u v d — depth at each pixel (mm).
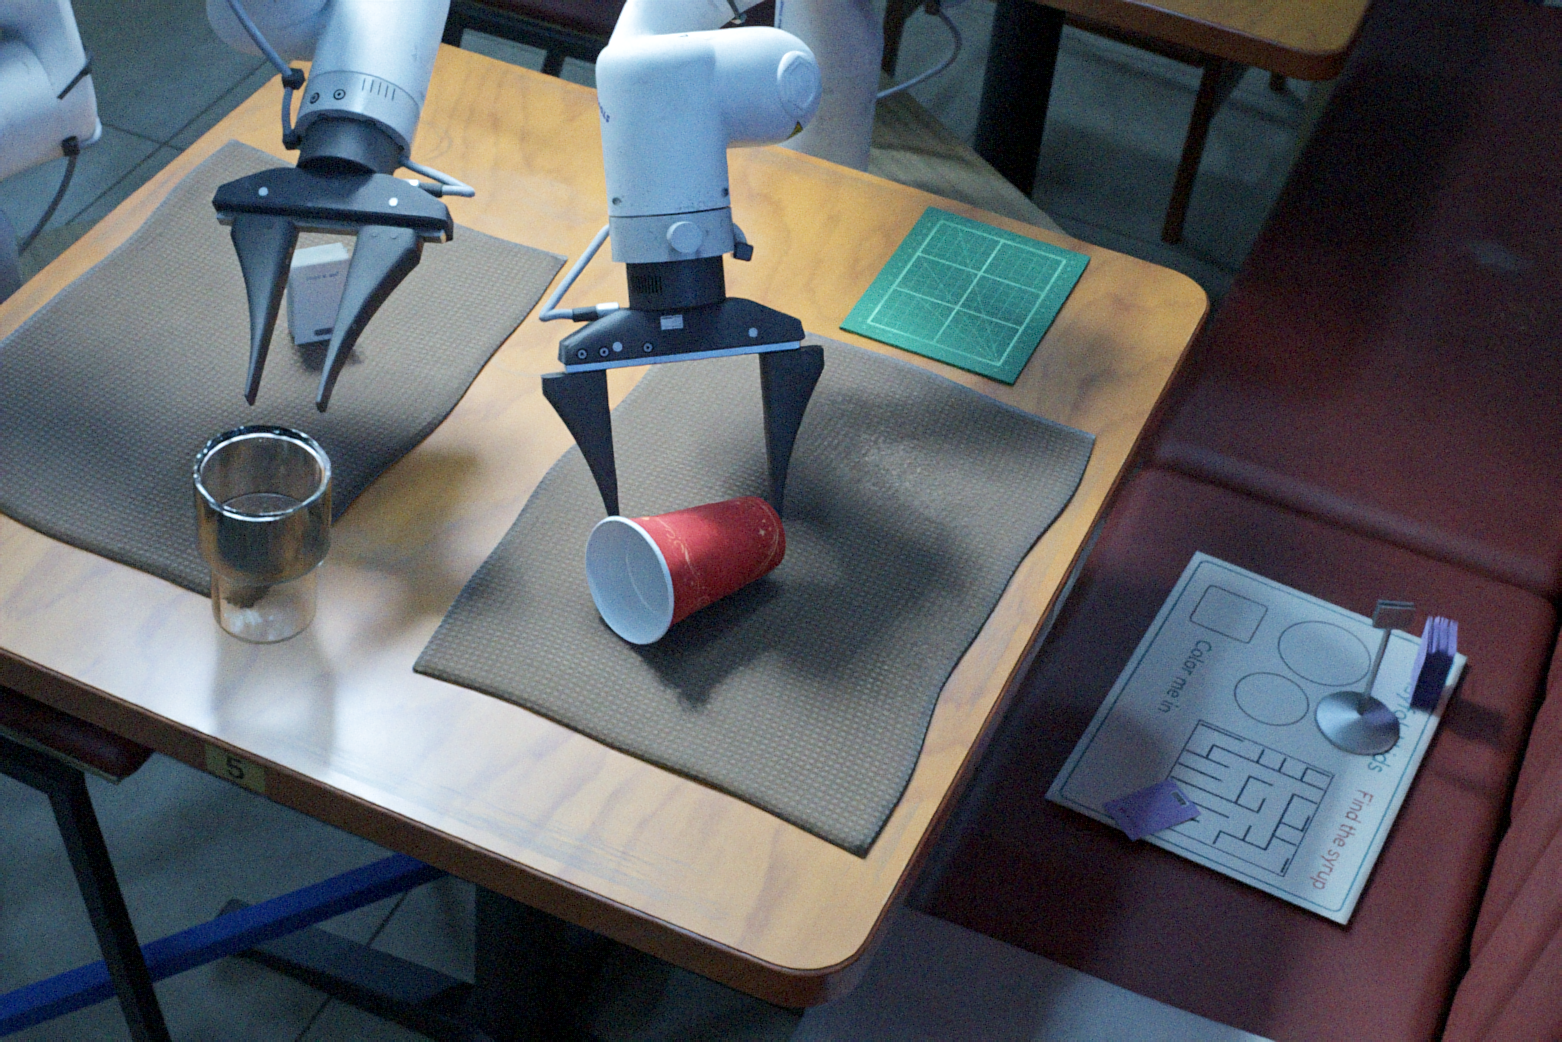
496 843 1406
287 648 1508
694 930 1371
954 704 1525
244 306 1760
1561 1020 1365
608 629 1544
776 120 1552
